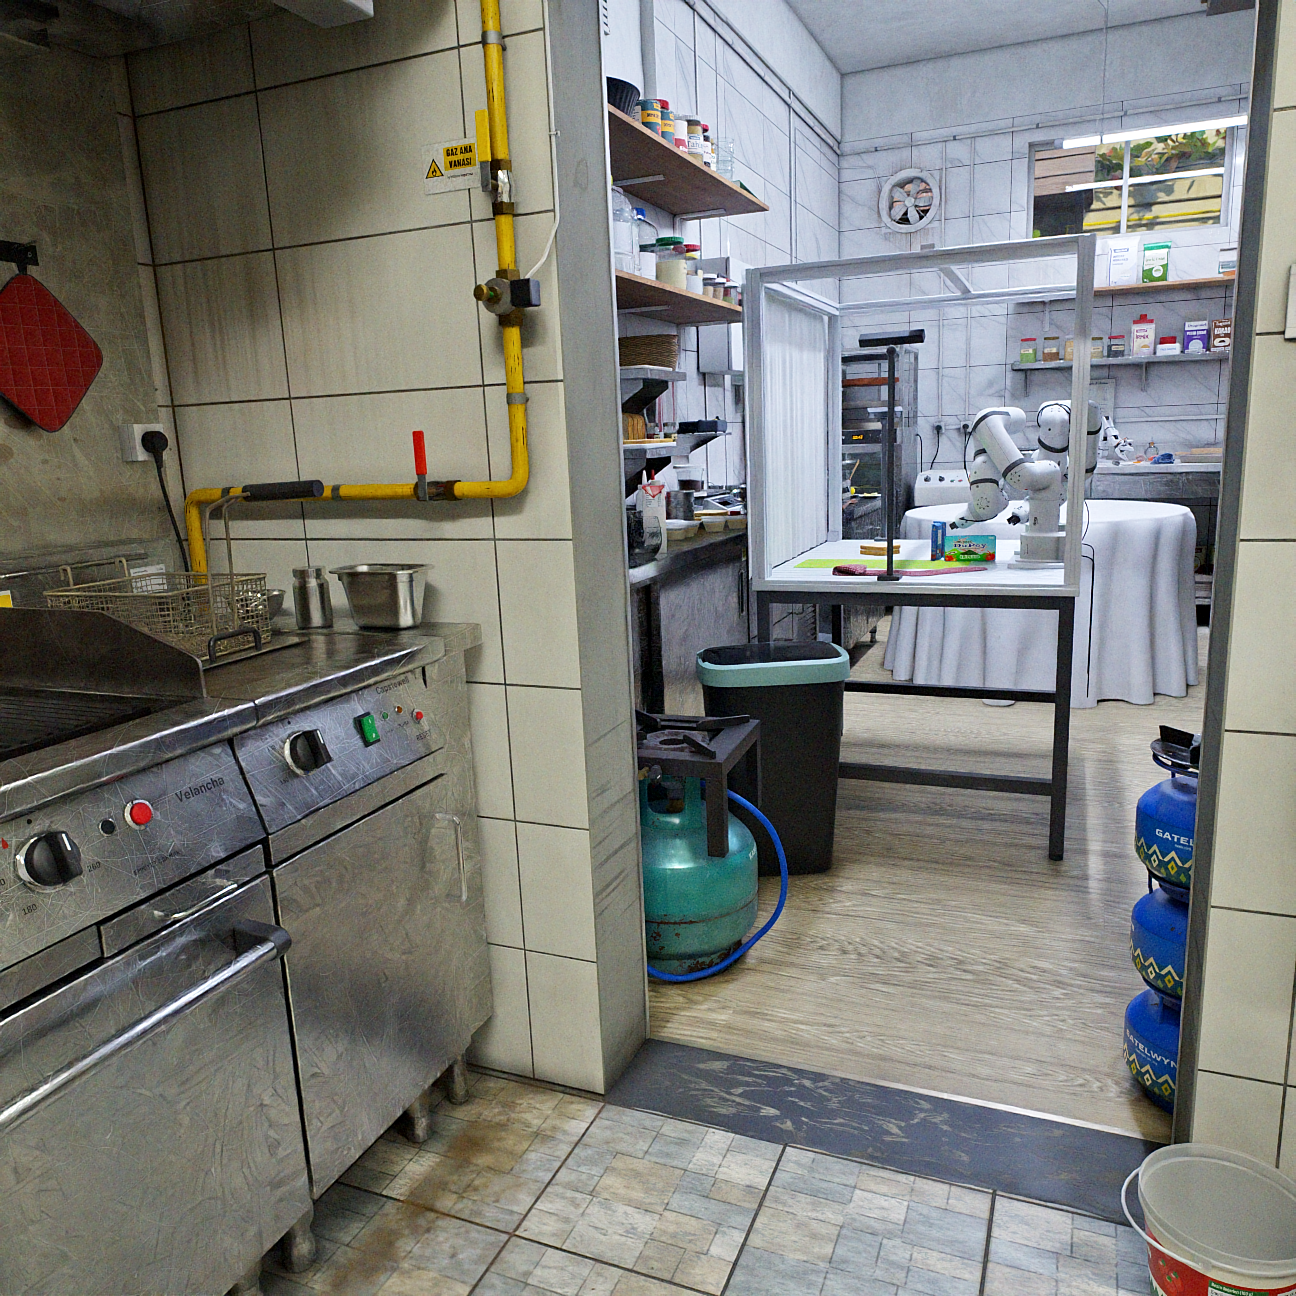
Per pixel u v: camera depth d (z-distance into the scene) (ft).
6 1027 3.232
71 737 3.926
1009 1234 4.991
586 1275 4.854
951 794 10.907
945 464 22.205
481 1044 6.463
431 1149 5.764
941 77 20.682
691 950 7.238
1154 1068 5.684
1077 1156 5.488
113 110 5.858
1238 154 19.052
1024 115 20.260
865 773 9.662
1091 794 10.738
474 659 5.875
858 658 17.445
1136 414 20.591
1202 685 14.813
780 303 10.349
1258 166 4.149
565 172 5.199
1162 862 5.464
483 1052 6.470
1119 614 13.910
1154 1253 4.370
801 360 11.210
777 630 12.510
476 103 5.167
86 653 4.412
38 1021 3.332
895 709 14.239
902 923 8.139
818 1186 5.359
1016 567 9.638
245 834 4.151
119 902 3.609
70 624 4.412
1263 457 4.175
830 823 9.005
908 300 11.718
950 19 18.695
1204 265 19.620
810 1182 5.390
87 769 3.434
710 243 14.893
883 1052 6.479
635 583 8.274
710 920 7.205
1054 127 20.103
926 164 21.120
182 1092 3.889
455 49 5.155
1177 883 5.464
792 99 18.403
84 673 4.443
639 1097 6.124
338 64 5.421
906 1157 5.534
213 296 6.054
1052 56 19.868
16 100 5.336
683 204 12.957
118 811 3.708
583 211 5.396
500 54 4.942
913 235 21.497
